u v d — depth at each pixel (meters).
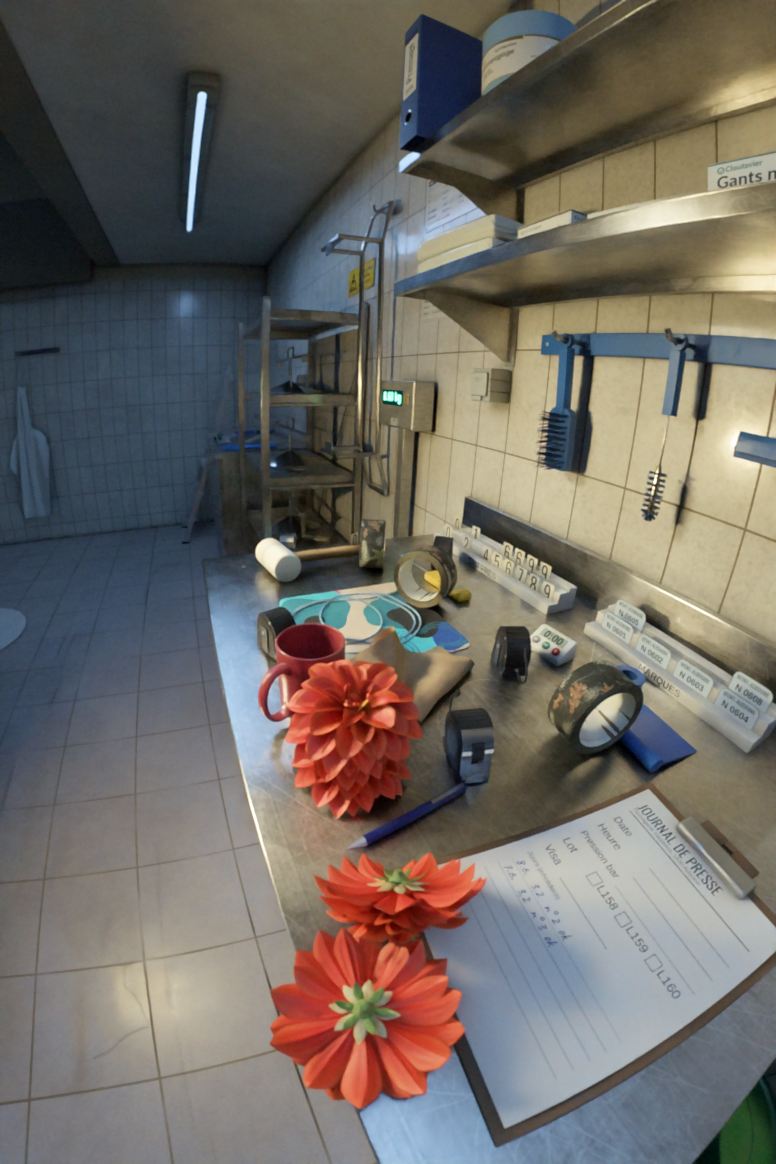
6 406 2.951
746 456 0.484
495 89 0.483
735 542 0.564
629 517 0.749
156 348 3.337
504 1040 0.198
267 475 1.731
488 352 1.046
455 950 0.265
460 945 0.269
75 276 2.749
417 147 0.707
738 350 0.497
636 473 0.721
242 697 0.549
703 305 0.537
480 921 0.288
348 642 0.683
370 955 0.250
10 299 2.646
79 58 0.709
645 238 0.439
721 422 0.557
